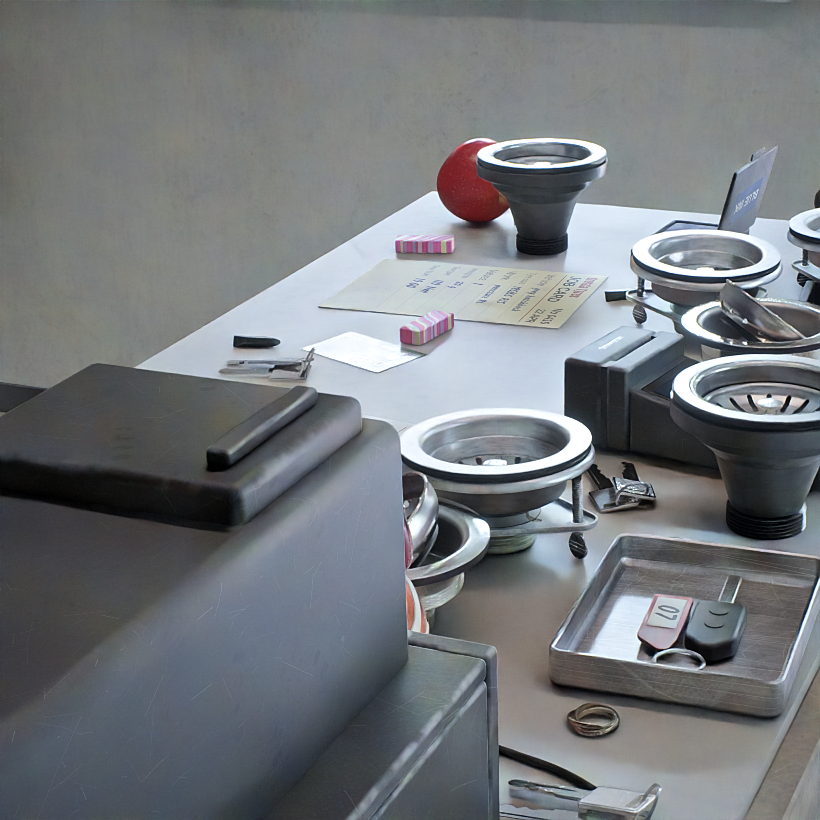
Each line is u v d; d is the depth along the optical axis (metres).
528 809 0.835
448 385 1.370
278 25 3.444
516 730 0.911
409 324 1.467
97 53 3.629
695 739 0.898
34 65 3.700
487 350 1.440
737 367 1.133
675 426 1.201
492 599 1.043
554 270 1.634
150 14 3.549
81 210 3.773
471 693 0.751
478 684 0.757
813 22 3.035
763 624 0.997
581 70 3.229
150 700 0.577
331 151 3.488
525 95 3.288
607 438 1.235
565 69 3.240
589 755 0.887
